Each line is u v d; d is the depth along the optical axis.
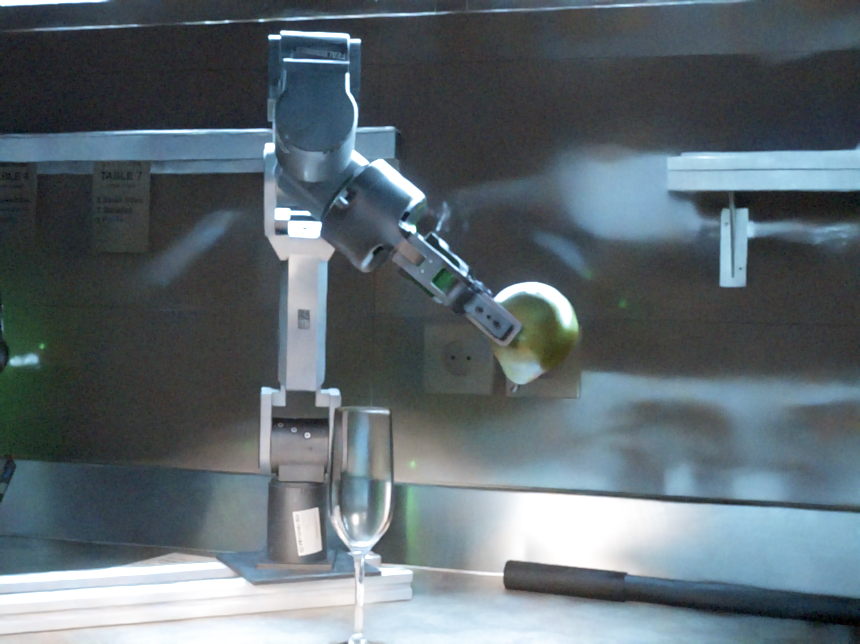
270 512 1.293
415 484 1.465
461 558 1.448
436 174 1.476
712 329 1.393
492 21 1.458
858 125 1.351
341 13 1.529
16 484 1.603
